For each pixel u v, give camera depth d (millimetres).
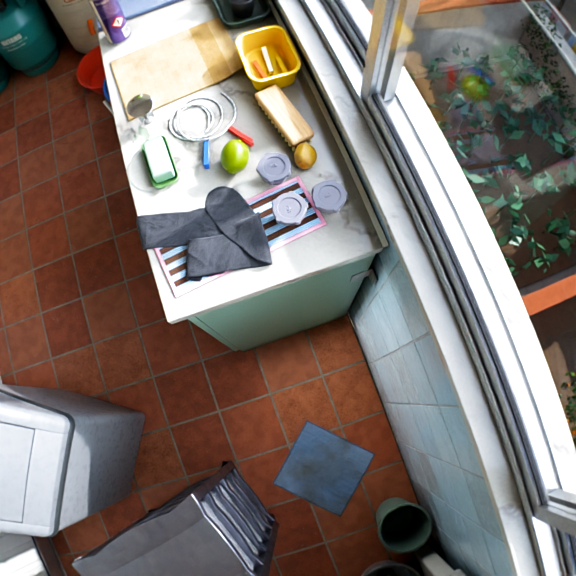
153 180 971
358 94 886
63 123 2014
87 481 1240
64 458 1081
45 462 1028
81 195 1923
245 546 1096
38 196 1933
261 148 990
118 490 1507
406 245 839
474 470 847
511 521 722
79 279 1839
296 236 939
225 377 1737
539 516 684
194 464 1668
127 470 1576
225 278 929
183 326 1784
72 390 1739
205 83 1028
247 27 1071
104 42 1082
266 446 1677
